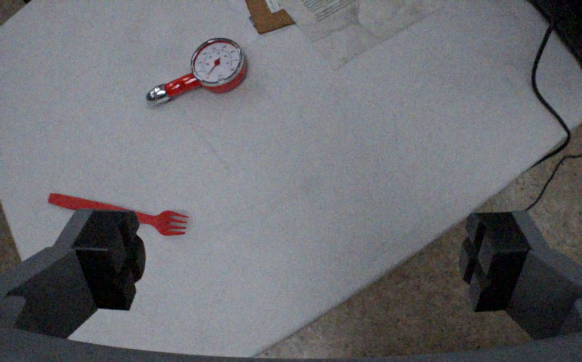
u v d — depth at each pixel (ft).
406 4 1.806
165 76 1.793
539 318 0.279
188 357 0.183
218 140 1.720
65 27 1.893
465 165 1.653
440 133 1.684
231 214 1.657
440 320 3.458
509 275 0.294
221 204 1.666
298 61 1.776
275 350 3.476
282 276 1.600
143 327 1.580
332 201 1.649
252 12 1.823
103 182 1.709
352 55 1.769
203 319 1.579
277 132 1.715
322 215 1.640
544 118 1.678
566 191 3.619
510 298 0.304
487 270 0.293
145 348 1.563
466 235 3.594
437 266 3.554
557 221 3.567
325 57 1.771
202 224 1.654
